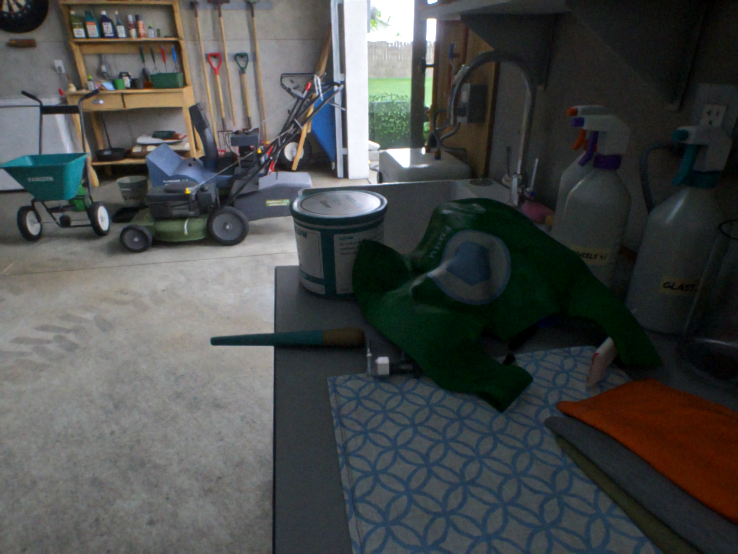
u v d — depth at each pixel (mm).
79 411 1741
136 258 3021
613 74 872
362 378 533
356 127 4552
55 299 2533
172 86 4376
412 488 399
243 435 1623
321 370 549
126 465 1512
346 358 570
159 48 4624
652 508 356
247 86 4940
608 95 890
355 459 428
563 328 625
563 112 1037
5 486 1444
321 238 656
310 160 5413
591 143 625
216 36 4688
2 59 4458
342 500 391
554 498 389
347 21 4132
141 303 2481
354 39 4206
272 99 5040
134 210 3876
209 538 1282
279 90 5013
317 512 381
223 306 2442
